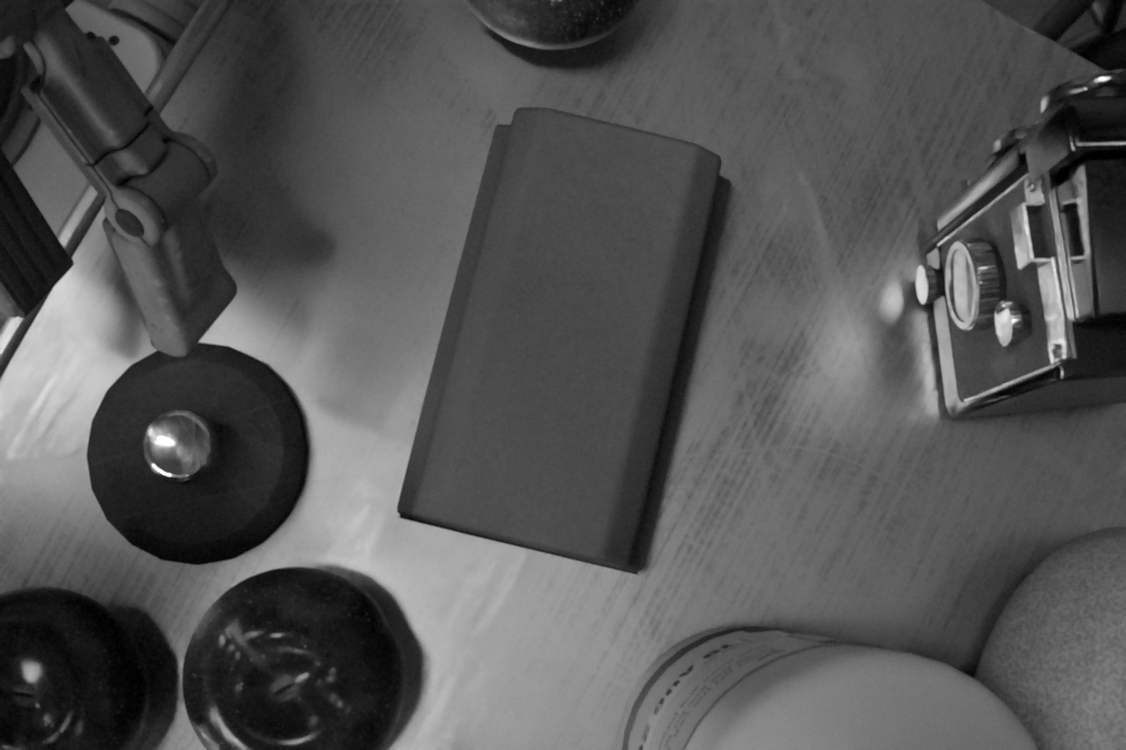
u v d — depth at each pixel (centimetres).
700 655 32.9
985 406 36.6
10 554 38.4
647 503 38.0
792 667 24.7
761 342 40.3
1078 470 40.1
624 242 36.9
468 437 35.9
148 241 28.7
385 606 38.6
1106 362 30.7
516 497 35.7
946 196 41.3
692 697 28.8
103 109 27.5
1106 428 40.4
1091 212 29.3
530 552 39.1
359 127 40.9
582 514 35.7
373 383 39.6
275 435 38.5
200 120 40.7
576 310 36.6
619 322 36.6
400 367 39.8
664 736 28.9
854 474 39.8
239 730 33.5
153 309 30.8
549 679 38.5
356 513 39.0
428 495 35.9
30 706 33.7
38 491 38.7
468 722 38.2
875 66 41.9
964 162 41.5
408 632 38.6
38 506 38.6
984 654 36.0
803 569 39.3
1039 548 39.7
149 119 28.9
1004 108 41.9
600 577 39.0
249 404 38.5
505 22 38.2
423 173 40.7
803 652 26.3
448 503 35.6
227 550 38.1
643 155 37.3
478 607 38.8
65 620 34.3
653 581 39.1
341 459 39.3
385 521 39.0
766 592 39.2
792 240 40.9
